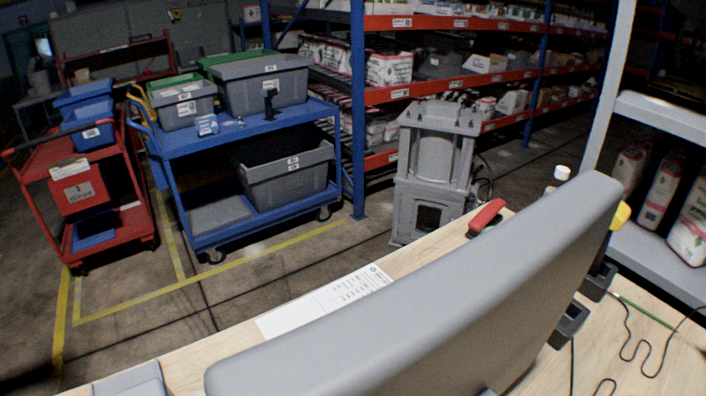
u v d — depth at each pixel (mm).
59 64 2650
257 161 2289
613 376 421
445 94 3106
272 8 2675
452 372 174
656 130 902
